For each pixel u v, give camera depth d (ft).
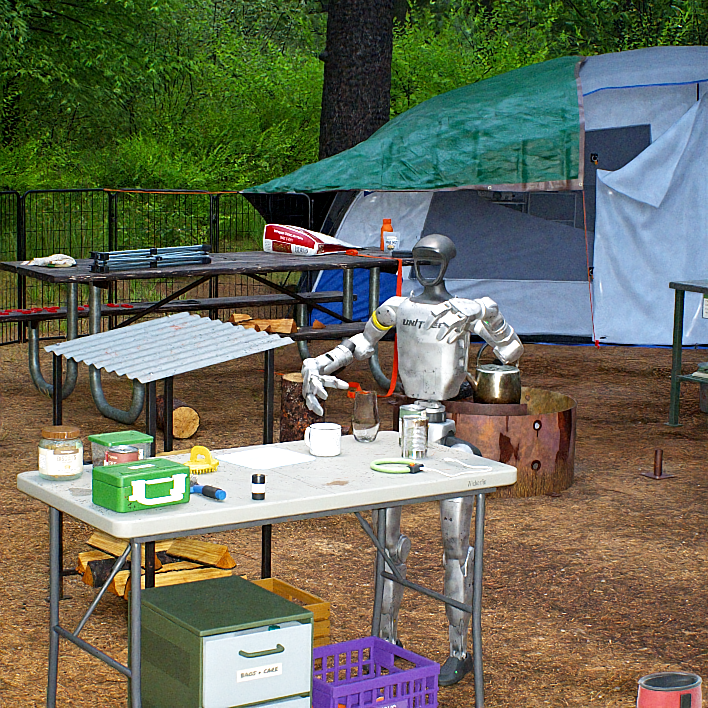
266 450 16.342
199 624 14.515
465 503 17.227
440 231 40.113
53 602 15.347
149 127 56.399
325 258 33.074
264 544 18.775
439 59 61.546
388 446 16.703
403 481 15.272
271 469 15.616
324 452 16.166
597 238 40.118
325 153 55.098
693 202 40.102
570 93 39.647
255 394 32.375
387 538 17.687
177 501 14.258
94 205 53.295
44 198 48.020
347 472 15.568
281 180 39.181
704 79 39.604
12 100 57.411
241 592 15.437
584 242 40.275
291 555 21.948
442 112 40.388
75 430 15.027
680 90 40.206
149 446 17.803
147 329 19.781
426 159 39.478
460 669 17.579
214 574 19.174
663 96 40.188
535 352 38.783
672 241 40.177
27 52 59.154
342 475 15.446
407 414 16.595
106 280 29.818
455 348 17.197
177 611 14.851
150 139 56.705
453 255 17.247
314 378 17.314
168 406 20.353
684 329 40.030
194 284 32.083
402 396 25.844
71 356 18.995
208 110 56.286
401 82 58.881
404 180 39.373
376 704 15.636
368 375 34.559
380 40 54.389
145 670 15.222
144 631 15.180
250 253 33.671
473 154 39.312
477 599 16.077
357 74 54.332
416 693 15.897
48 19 58.780
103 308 33.254
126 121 56.986
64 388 31.591
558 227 40.279
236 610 14.917
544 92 39.783
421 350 17.246
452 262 40.122
